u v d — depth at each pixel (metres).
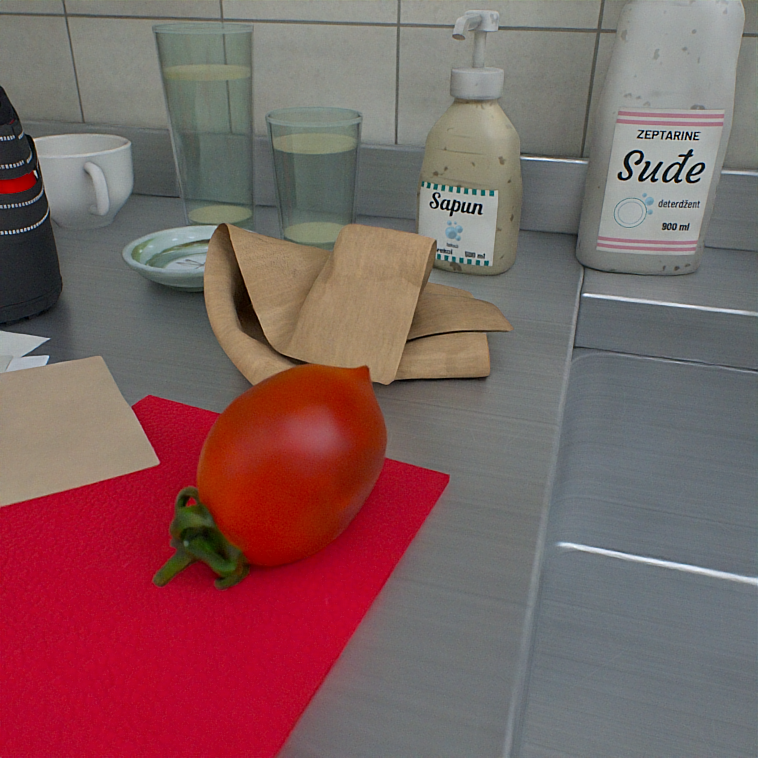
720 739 0.442
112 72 0.664
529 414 0.359
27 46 0.676
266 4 0.600
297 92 0.625
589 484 0.563
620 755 0.432
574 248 0.578
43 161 0.559
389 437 0.340
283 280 0.389
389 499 0.294
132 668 0.221
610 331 0.504
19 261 0.428
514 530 0.284
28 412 0.354
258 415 0.231
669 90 0.469
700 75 0.464
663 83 0.468
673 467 0.537
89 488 0.298
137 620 0.238
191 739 0.201
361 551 0.267
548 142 0.587
